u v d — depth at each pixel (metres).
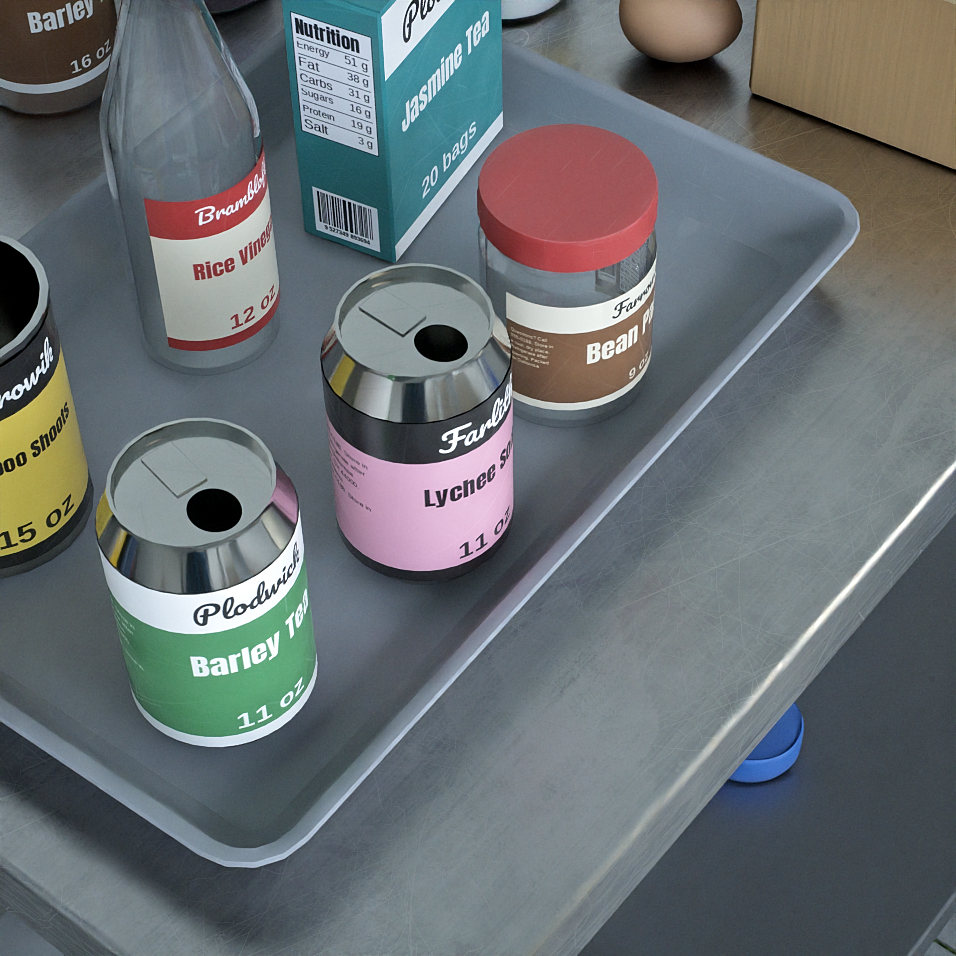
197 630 0.731
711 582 0.846
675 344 0.923
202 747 0.798
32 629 0.833
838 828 1.544
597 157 0.845
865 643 1.646
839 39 0.979
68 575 0.850
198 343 0.896
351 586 0.844
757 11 0.996
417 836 0.776
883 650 1.641
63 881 0.766
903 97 0.980
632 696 0.813
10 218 0.984
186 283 0.871
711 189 0.971
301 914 0.757
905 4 0.946
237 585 0.719
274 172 0.997
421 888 0.762
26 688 0.815
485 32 0.955
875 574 0.861
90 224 0.950
